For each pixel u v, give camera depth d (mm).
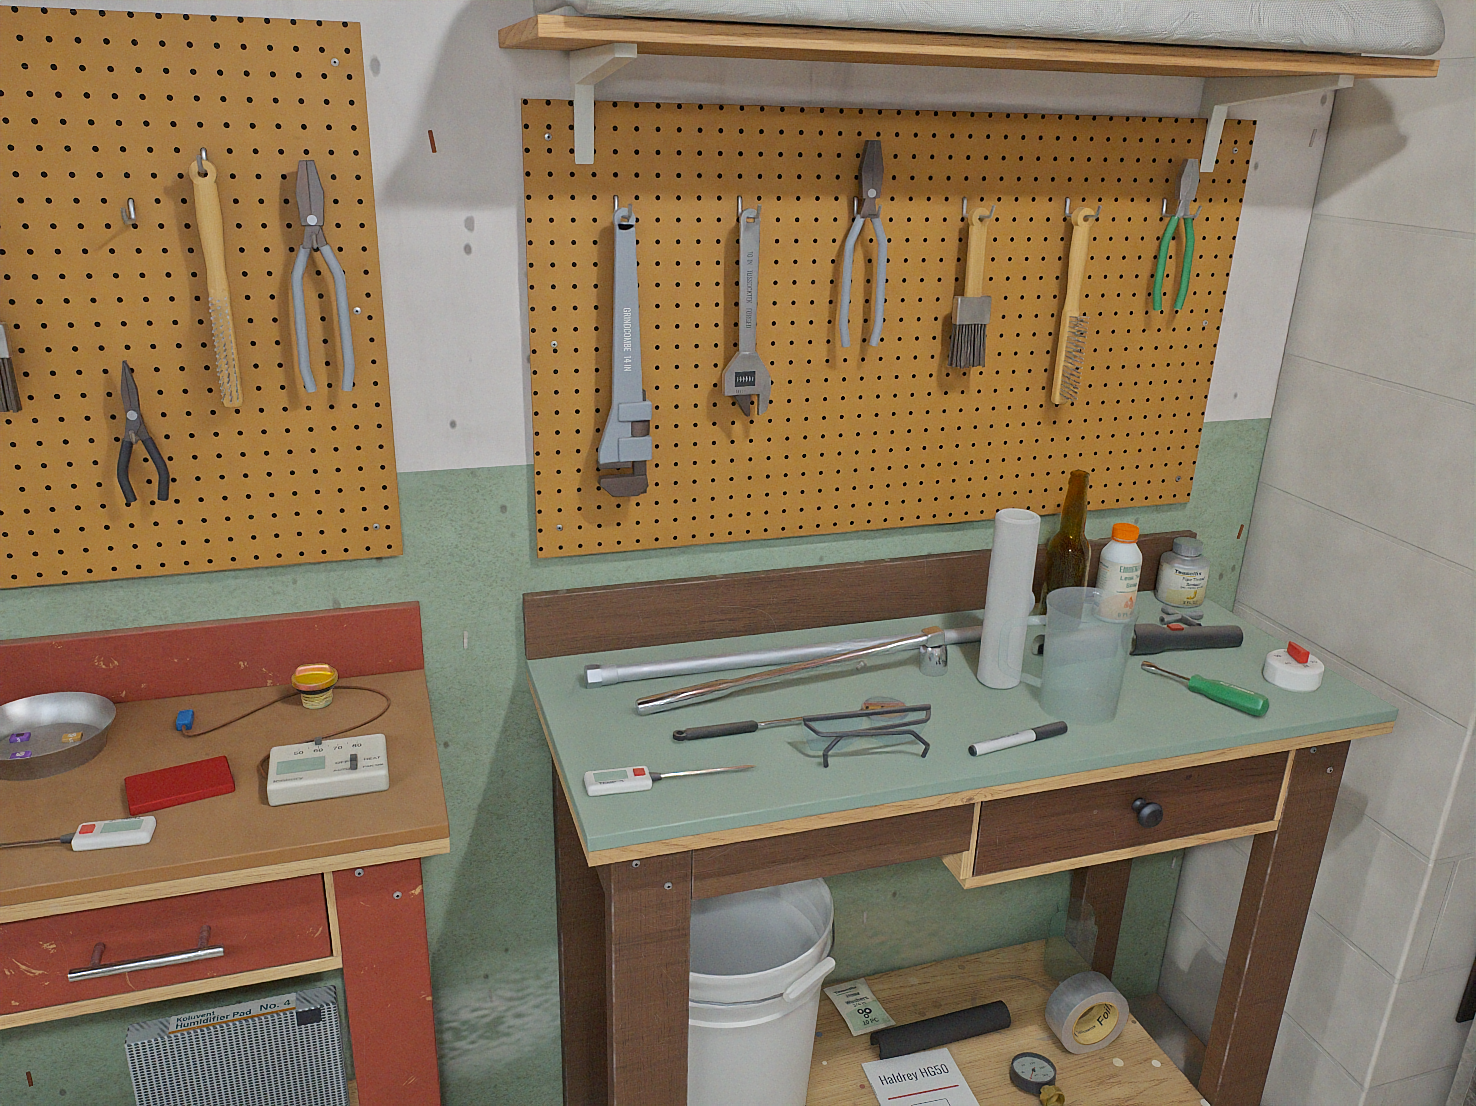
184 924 1166
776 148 1399
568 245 1364
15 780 1233
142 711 1378
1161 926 2144
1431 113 1489
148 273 1241
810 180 1425
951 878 1940
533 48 1270
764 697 1452
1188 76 1540
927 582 1680
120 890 1101
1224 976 1653
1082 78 1510
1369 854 1688
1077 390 1651
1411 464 1563
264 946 1202
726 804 1228
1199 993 2080
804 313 1484
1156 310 1589
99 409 1273
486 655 1540
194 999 1588
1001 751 1345
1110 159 1539
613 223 1333
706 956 1725
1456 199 1466
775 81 1392
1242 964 1615
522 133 1306
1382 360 1593
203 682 1416
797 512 1582
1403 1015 1695
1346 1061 1764
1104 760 1345
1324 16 1238
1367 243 1600
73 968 1109
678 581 1563
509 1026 1768
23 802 1196
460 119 1301
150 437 1269
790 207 1430
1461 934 1668
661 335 1437
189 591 1393
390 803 1213
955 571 1688
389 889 1222
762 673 1441
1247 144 1594
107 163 1194
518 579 1516
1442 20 1286
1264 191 1655
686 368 1462
